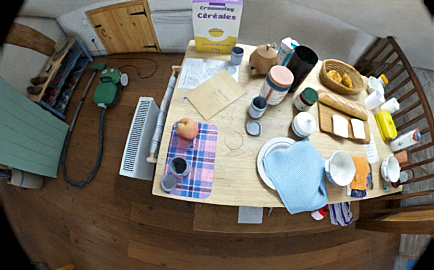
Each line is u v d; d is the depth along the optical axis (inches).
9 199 31.06
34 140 31.60
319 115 25.13
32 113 30.19
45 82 38.52
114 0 39.90
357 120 24.63
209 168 21.33
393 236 39.42
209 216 29.23
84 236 36.40
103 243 36.90
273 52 24.25
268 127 24.17
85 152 48.15
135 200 44.30
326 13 40.30
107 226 39.59
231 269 38.17
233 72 27.25
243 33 55.81
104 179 45.53
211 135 23.08
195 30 24.36
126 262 35.63
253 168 21.75
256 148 22.84
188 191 20.01
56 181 41.99
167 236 41.06
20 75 29.48
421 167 37.00
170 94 29.76
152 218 42.76
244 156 22.31
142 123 38.08
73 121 50.92
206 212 29.50
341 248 40.18
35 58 35.42
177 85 26.01
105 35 55.05
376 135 25.17
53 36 41.76
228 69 27.44
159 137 26.42
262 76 27.81
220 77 26.58
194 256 39.28
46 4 23.66
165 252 38.93
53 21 38.18
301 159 21.63
